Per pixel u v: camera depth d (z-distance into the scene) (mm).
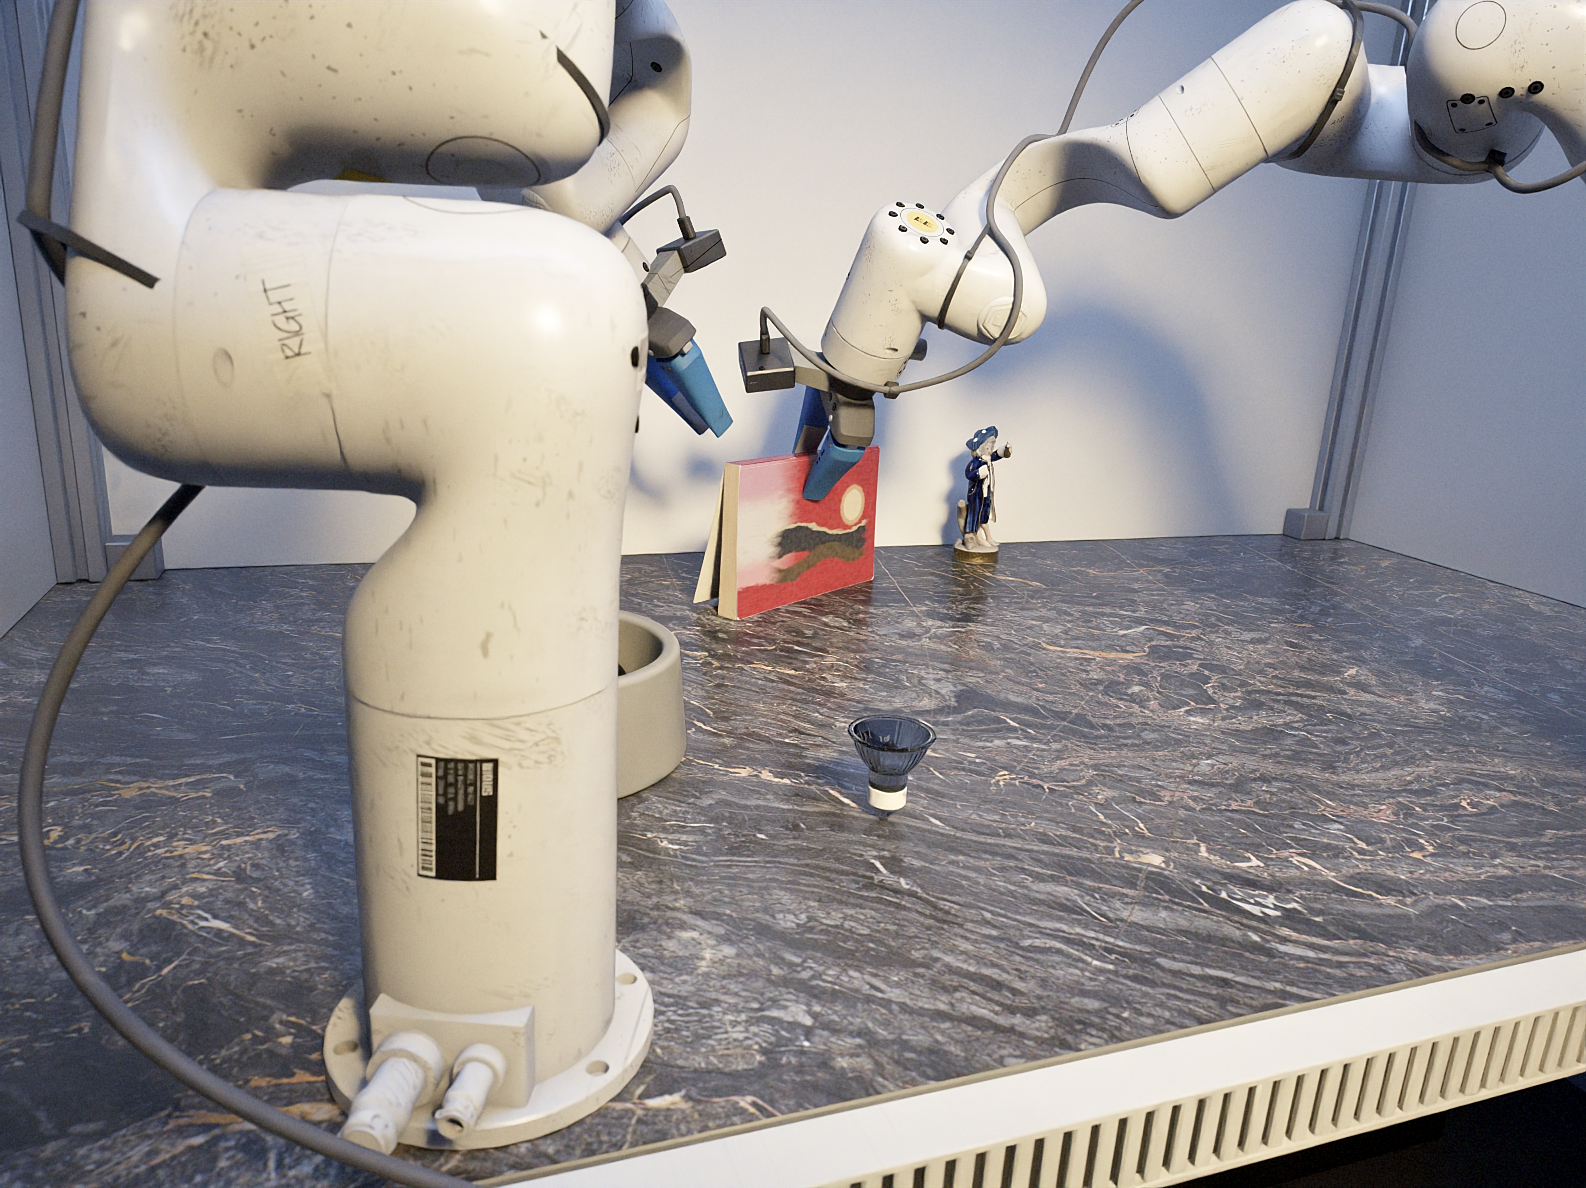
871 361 905
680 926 522
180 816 597
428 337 321
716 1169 385
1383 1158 1100
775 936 518
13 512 886
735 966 494
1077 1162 424
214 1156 375
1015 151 877
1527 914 574
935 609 1060
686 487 1202
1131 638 1004
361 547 1105
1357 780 726
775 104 1121
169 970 470
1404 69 822
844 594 1094
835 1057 439
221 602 962
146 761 658
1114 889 576
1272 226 1362
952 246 848
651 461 1181
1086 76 865
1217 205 1328
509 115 352
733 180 1128
